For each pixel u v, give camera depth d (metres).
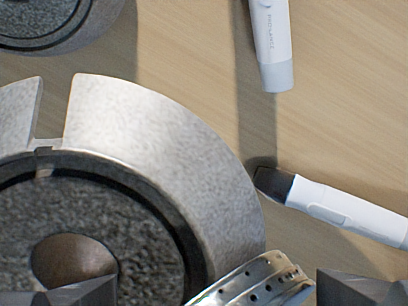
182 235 0.220
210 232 0.219
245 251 0.231
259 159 0.464
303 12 0.419
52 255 0.244
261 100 0.446
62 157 0.215
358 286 0.196
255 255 0.236
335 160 0.462
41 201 0.220
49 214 0.221
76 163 0.215
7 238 0.226
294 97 0.444
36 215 0.222
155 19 0.426
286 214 0.482
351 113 0.446
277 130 0.454
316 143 0.457
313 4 0.417
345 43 0.426
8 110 0.223
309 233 0.488
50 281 0.238
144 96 0.221
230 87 0.443
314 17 0.420
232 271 0.214
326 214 0.452
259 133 0.456
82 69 0.443
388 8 0.415
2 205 0.222
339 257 0.495
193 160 0.219
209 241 0.219
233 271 0.214
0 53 0.442
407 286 0.158
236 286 0.211
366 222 0.451
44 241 0.240
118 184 0.216
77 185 0.216
